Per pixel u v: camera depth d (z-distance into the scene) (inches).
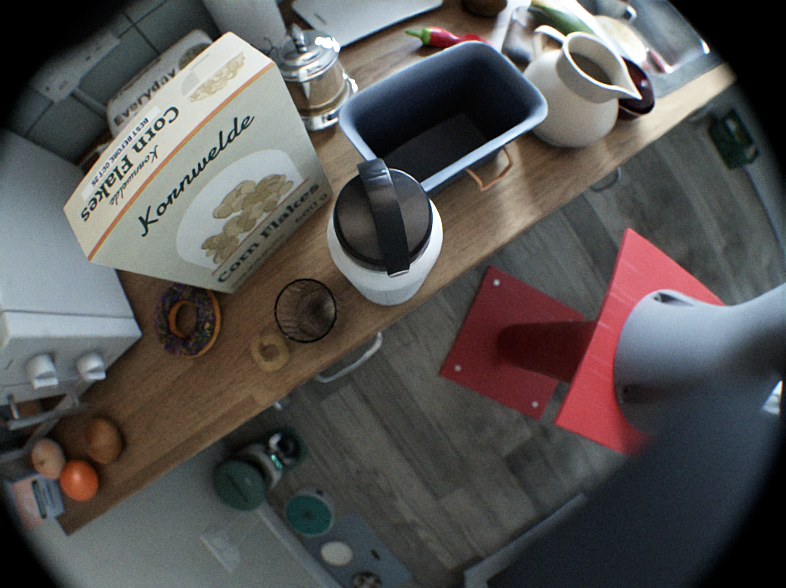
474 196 19.10
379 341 23.69
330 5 19.21
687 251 53.52
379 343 23.72
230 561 36.85
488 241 18.98
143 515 30.15
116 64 15.88
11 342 9.16
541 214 18.95
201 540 35.65
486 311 53.89
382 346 54.69
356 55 19.67
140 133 8.36
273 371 19.07
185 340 18.07
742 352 10.49
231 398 19.09
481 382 53.52
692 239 53.55
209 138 8.88
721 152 52.96
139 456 19.14
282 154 12.52
